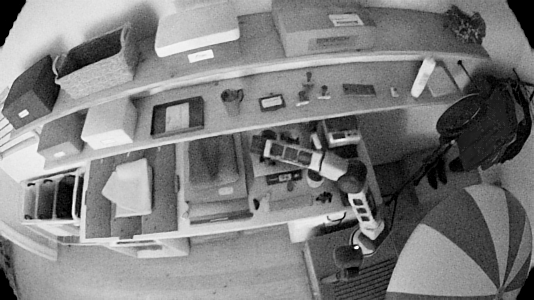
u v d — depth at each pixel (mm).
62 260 2132
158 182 1510
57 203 1587
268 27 914
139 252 2066
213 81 1268
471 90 1365
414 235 485
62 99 856
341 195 1396
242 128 1135
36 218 1540
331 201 1408
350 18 771
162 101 1238
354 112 1142
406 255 462
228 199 1449
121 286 2036
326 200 1412
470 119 977
